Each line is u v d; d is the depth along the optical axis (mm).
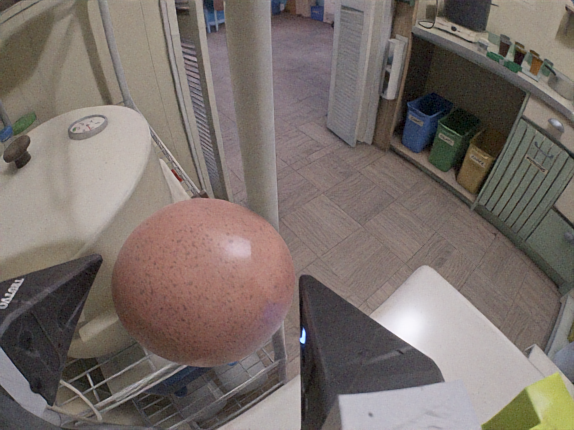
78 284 81
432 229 1512
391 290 1288
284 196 1673
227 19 130
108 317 245
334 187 1719
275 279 81
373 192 1694
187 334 72
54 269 77
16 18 385
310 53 3232
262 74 154
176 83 889
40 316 58
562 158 935
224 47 3481
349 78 1679
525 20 1046
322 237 1489
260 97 165
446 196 1677
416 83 1856
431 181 1762
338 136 2055
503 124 1591
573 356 693
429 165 1774
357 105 1714
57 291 68
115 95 777
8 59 442
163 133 991
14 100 530
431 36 1211
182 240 76
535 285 1231
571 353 717
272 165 211
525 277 1272
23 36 439
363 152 1938
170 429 514
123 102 753
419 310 283
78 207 210
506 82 1413
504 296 1215
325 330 67
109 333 268
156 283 71
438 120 1579
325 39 3673
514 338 1057
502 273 1304
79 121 281
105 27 563
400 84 1551
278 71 2838
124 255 82
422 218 1564
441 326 268
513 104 1450
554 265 1164
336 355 57
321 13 4374
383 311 286
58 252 190
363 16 1308
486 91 1579
